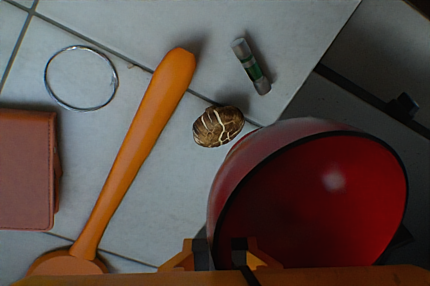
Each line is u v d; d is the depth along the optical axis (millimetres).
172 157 405
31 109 361
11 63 340
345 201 282
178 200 430
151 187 418
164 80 346
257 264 225
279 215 289
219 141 377
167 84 348
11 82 348
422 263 598
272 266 215
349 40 524
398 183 242
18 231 419
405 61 549
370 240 266
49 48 339
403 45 538
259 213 284
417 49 544
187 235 454
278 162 275
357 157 263
